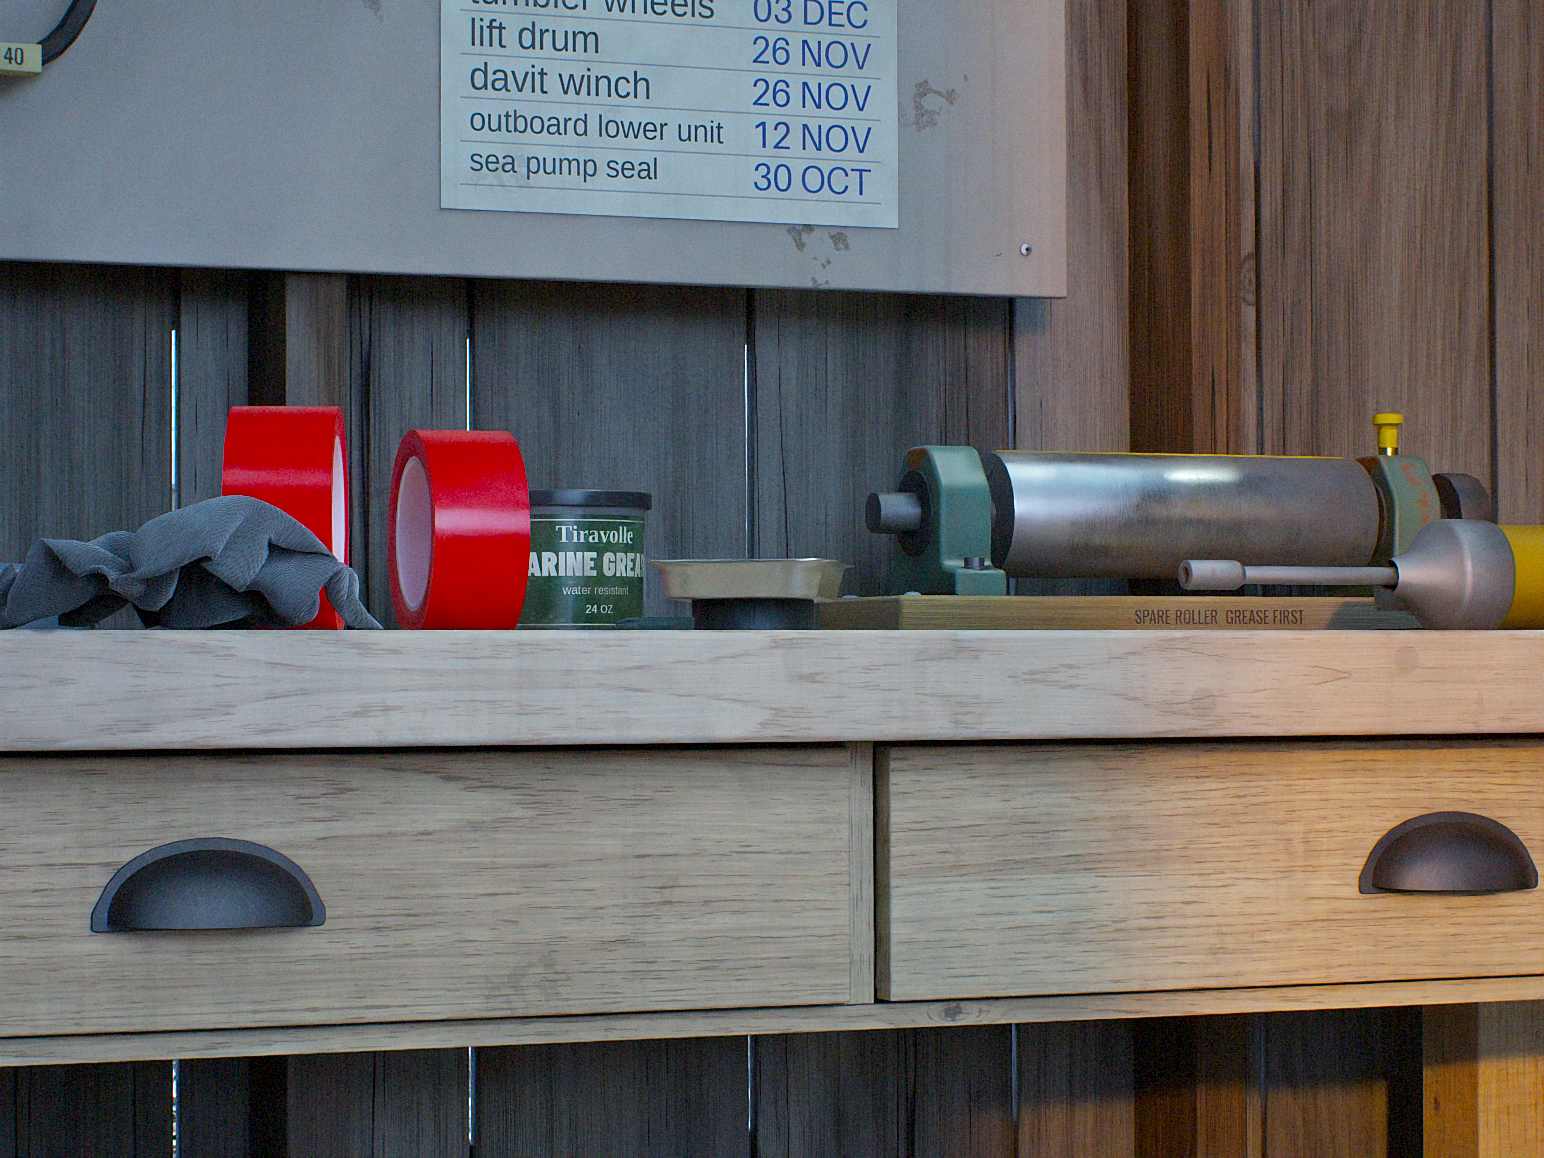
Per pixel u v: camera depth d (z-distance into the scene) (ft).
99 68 7.241
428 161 7.488
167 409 7.628
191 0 7.312
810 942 5.800
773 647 5.589
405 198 7.468
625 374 8.005
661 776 5.714
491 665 5.422
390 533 6.792
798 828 5.797
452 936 5.582
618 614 7.126
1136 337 8.429
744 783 5.765
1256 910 6.098
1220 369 8.218
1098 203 8.443
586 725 5.475
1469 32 8.825
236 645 5.281
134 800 5.406
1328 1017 8.619
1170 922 6.038
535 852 5.635
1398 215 8.739
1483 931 6.261
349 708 5.341
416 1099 7.793
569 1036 5.697
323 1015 5.505
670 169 7.677
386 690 5.362
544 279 7.591
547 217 7.580
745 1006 5.760
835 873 5.819
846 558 8.189
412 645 5.378
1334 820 6.157
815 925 5.804
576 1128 7.924
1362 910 6.173
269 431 5.920
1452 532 6.641
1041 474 7.448
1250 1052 8.540
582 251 7.607
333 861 5.516
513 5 7.557
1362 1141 8.646
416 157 7.478
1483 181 8.830
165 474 7.623
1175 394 8.261
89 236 7.226
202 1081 7.623
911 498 7.416
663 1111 7.999
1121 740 7.790
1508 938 6.279
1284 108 8.631
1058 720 5.765
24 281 7.523
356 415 7.778
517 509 6.522
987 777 5.921
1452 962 6.237
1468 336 8.804
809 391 8.165
